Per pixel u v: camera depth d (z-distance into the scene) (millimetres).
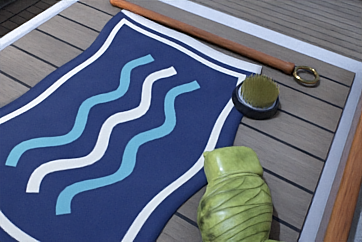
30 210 350
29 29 562
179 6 631
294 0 1837
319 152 419
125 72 496
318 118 457
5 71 486
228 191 314
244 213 301
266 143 424
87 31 558
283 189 383
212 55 528
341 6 1821
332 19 1732
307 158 413
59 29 558
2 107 440
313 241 350
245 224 297
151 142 416
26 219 344
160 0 642
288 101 475
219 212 304
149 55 524
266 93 440
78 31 557
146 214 354
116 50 528
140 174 385
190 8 629
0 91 460
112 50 527
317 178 395
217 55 527
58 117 434
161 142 416
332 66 530
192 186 378
